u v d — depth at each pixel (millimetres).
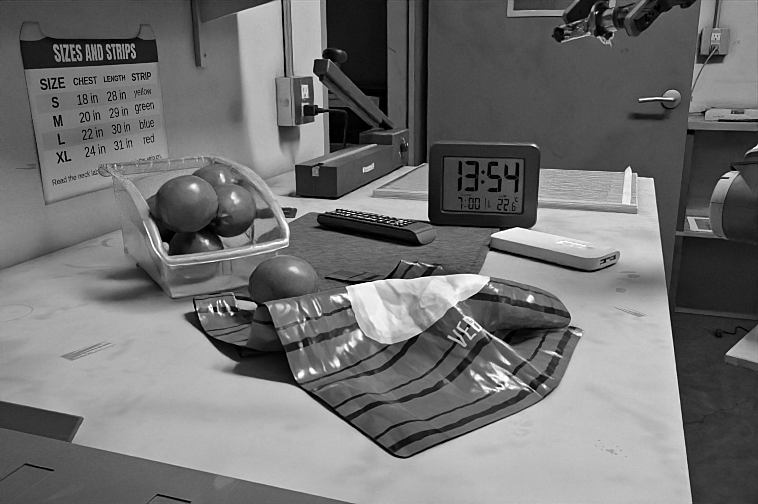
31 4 911
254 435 500
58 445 470
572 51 2515
